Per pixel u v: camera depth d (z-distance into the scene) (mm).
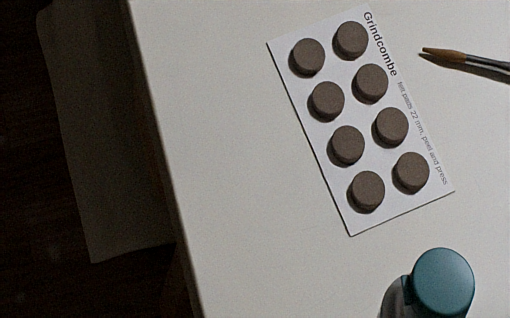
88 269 1744
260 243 937
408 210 954
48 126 1815
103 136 1807
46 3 1885
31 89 1833
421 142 975
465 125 985
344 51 994
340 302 925
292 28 1003
